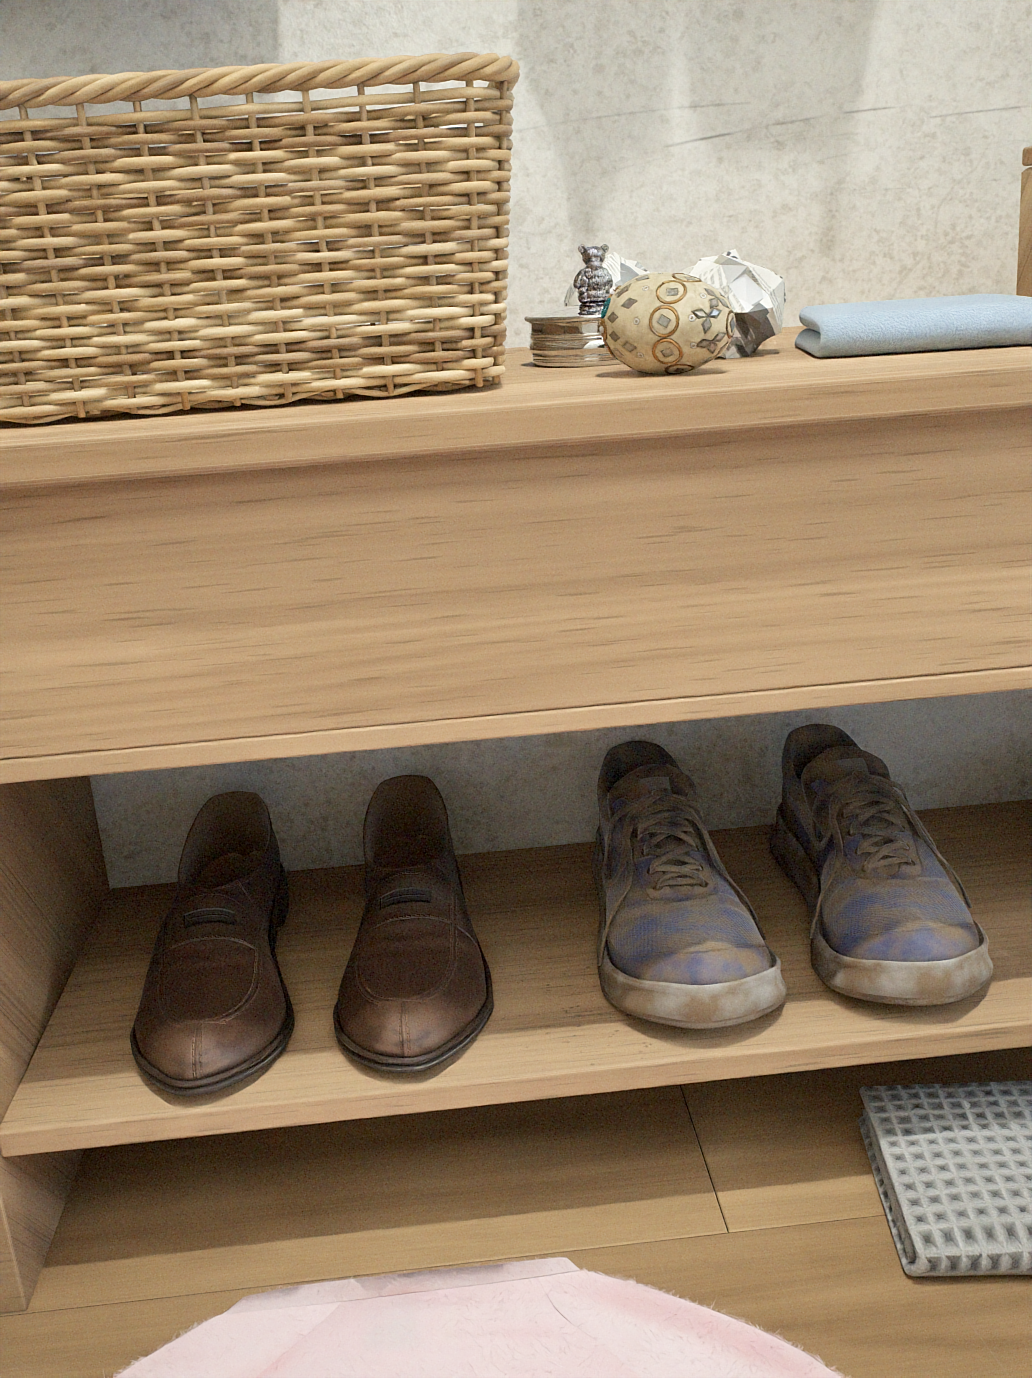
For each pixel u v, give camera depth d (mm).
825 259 883
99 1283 742
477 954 793
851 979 747
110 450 569
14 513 595
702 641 640
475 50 827
